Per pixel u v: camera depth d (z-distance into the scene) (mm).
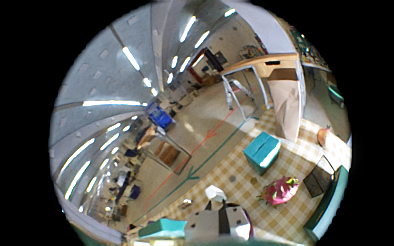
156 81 7429
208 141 1849
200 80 8203
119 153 14569
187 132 2850
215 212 106
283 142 247
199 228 75
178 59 5721
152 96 12157
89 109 1449
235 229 61
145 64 2943
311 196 75
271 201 148
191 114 3896
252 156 223
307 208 66
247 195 242
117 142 9585
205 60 6952
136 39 829
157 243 187
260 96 1612
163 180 2025
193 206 339
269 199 155
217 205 284
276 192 138
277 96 160
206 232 60
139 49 1499
